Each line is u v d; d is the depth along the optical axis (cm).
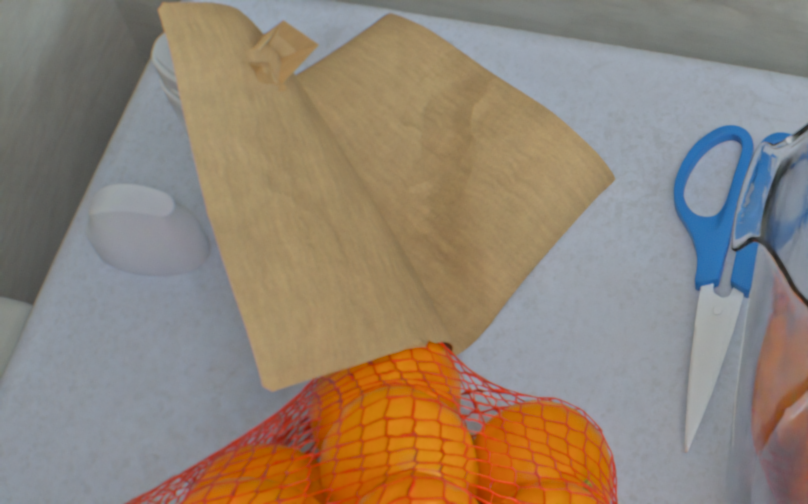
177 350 63.6
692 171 67.8
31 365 63.2
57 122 79.4
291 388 62.8
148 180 67.6
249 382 63.0
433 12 78.1
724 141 68.4
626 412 62.4
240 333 64.0
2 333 65.6
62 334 63.9
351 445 51.9
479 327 64.0
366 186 65.9
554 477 55.7
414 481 48.0
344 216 57.4
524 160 65.9
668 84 70.0
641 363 63.5
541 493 51.6
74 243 66.2
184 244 64.0
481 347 63.8
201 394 62.7
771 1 72.4
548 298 64.9
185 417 62.2
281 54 57.0
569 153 66.3
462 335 63.7
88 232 64.2
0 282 76.6
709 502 60.6
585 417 57.8
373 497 48.1
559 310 64.6
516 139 66.3
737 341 63.9
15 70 74.7
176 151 68.4
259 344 53.3
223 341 63.8
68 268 65.5
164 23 53.1
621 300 64.8
